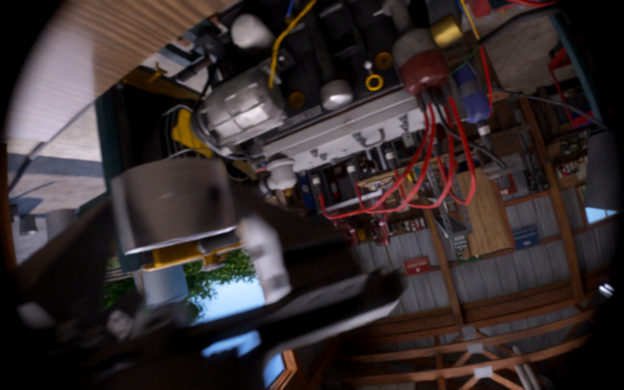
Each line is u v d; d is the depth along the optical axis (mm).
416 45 472
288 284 87
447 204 1925
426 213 4911
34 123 428
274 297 112
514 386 3289
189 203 135
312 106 631
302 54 637
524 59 2705
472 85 507
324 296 93
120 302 174
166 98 835
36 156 1881
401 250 5234
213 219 143
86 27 295
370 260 5444
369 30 583
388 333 5269
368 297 107
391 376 3911
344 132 606
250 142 772
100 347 83
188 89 943
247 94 506
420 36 470
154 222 128
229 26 677
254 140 770
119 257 595
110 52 353
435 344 4635
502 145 1844
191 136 669
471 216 3059
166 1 307
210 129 549
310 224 99
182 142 703
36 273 75
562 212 4100
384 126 615
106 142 615
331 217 714
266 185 671
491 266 4666
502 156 1845
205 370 65
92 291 104
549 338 4257
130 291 174
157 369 62
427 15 779
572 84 4103
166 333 68
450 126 507
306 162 751
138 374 60
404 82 507
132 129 686
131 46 357
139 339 66
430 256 5045
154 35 353
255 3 627
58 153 1978
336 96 538
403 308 5228
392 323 5245
